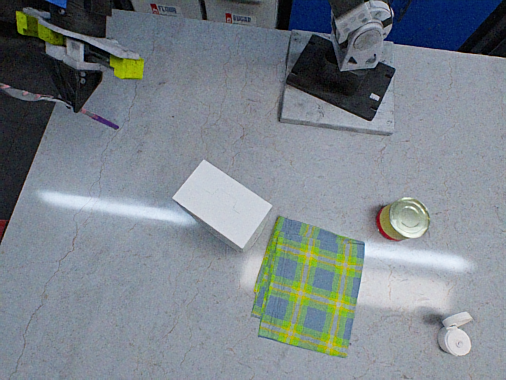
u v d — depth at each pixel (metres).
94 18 0.306
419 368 0.422
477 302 0.450
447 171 0.514
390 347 0.429
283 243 0.462
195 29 0.594
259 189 0.497
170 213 0.481
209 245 0.467
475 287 0.457
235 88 0.555
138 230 0.472
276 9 1.115
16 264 0.452
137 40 0.583
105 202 0.484
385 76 0.548
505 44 1.214
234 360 0.420
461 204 0.496
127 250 0.462
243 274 0.455
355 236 0.476
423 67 0.579
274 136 0.527
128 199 0.486
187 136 0.523
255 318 0.437
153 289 0.446
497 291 0.456
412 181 0.507
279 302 0.436
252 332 0.431
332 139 0.527
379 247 0.472
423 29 1.138
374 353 0.426
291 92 0.535
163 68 0.565
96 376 0.410
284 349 0.425
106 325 0.430
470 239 0.479
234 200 0.339
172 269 0.455
